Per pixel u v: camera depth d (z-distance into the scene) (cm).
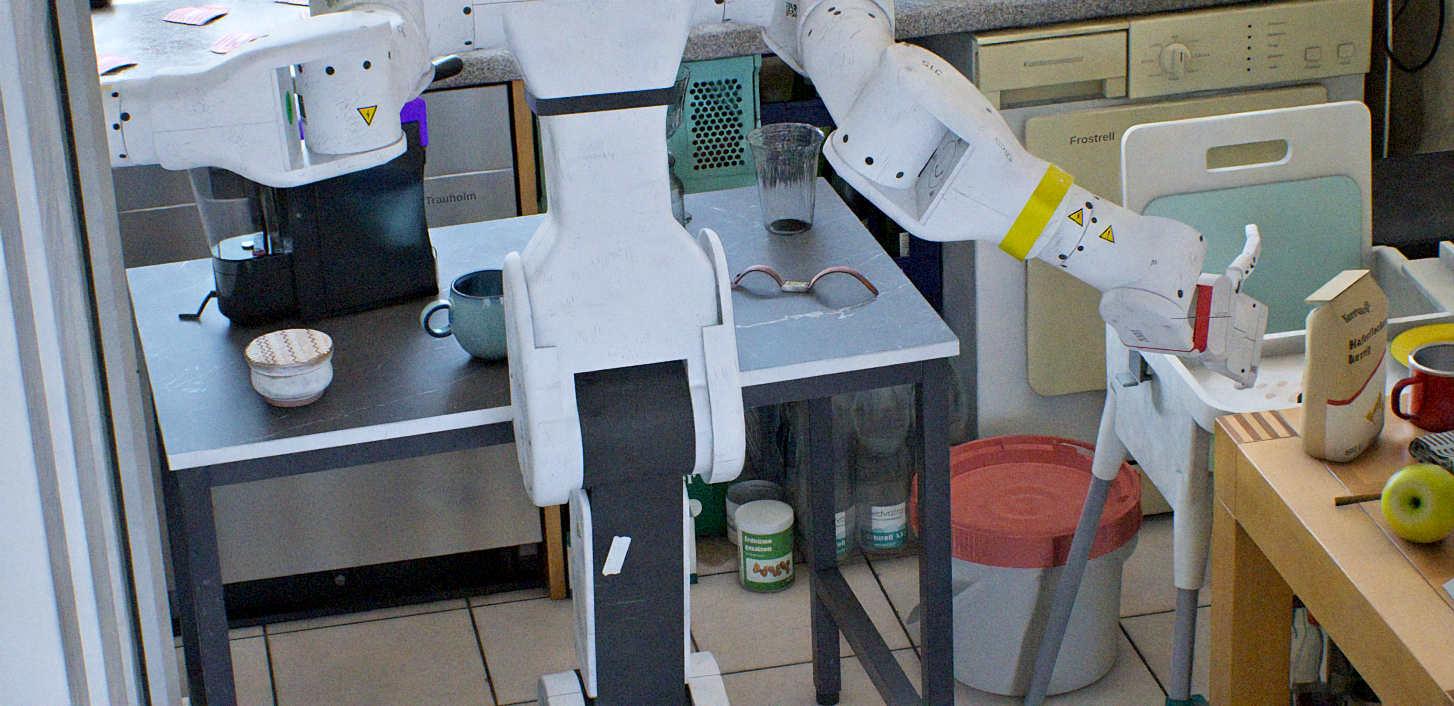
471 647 459.5
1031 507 440.1
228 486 453.5
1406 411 344.1
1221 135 389.6
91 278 193.0
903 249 481.2
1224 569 347.9
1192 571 371.6
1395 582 308.7
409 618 468.4
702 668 348.1
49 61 133.7
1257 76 458.6
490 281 365.7
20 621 108.0
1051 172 290.9
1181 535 371.4
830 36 296.6
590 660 338.0
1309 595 321.8
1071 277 464.3
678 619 336.8
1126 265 292.1
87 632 128.9
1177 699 373.9
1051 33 449.2
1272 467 332.9
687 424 320.7
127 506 199.7
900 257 480.9
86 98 188.9
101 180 191.5
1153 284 292.1
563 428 316.9
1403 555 313.8
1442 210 427.4
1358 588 308.0
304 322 375.4
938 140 291.3
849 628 416.2
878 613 463.8
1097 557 430.4
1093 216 291.0
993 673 439.3
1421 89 475.8
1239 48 456.3
